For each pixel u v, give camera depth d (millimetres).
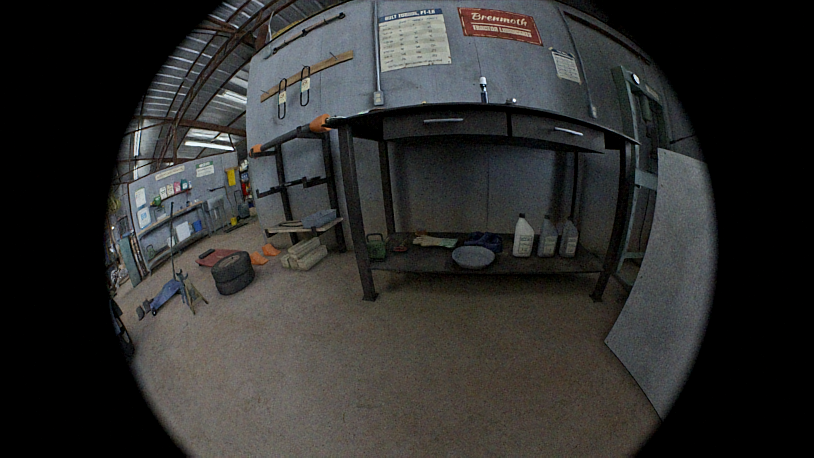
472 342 745
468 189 1303
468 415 456
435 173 1306
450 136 732
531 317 812
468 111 617
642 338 312
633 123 478
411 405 515
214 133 3494
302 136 1039
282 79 1061
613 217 1064
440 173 1299
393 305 1015
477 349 707
